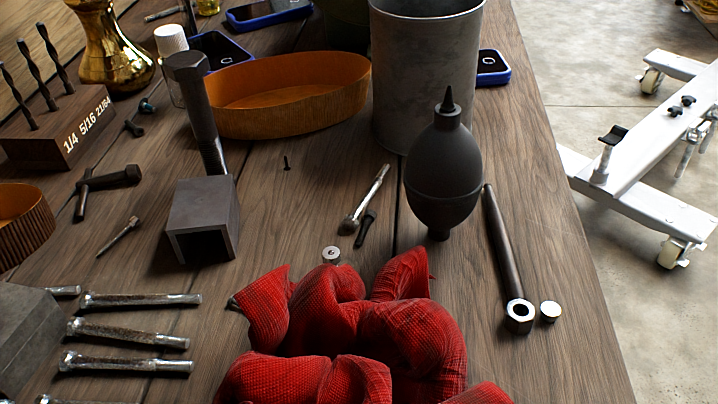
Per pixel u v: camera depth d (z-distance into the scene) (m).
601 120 2.095
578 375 0.318
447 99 0.332
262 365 0.270
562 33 2.714
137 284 0.393
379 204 0.446
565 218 0.421
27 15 0.609
